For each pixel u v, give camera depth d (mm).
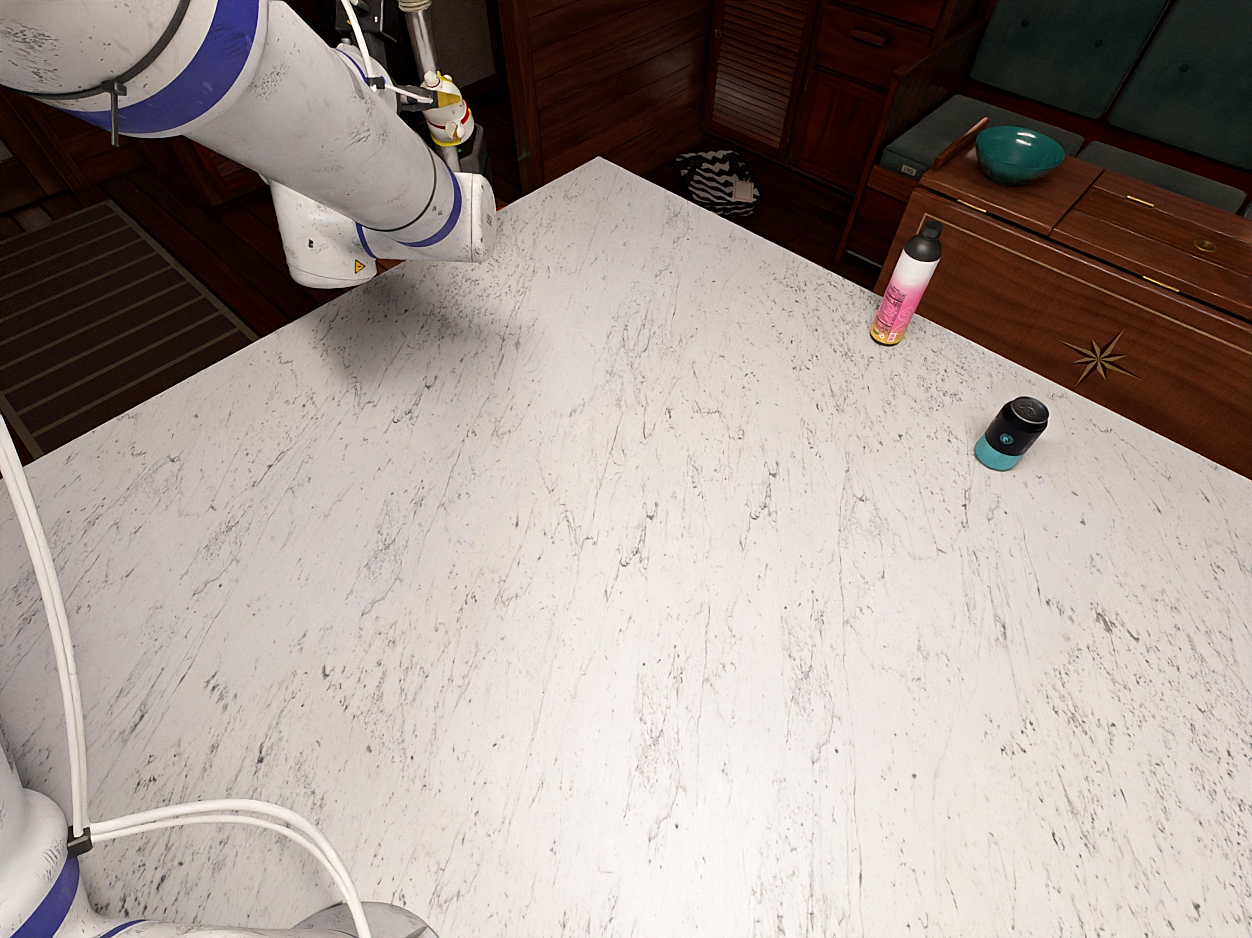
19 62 240
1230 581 804
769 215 2554
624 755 673
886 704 708
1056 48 2029
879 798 652
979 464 909
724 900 599
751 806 646
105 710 693
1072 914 596
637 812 641
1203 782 665
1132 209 1290
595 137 2368
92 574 788
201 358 2028
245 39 298
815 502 866
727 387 992
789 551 821
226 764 662
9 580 782
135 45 256
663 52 2387
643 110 2481
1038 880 611
